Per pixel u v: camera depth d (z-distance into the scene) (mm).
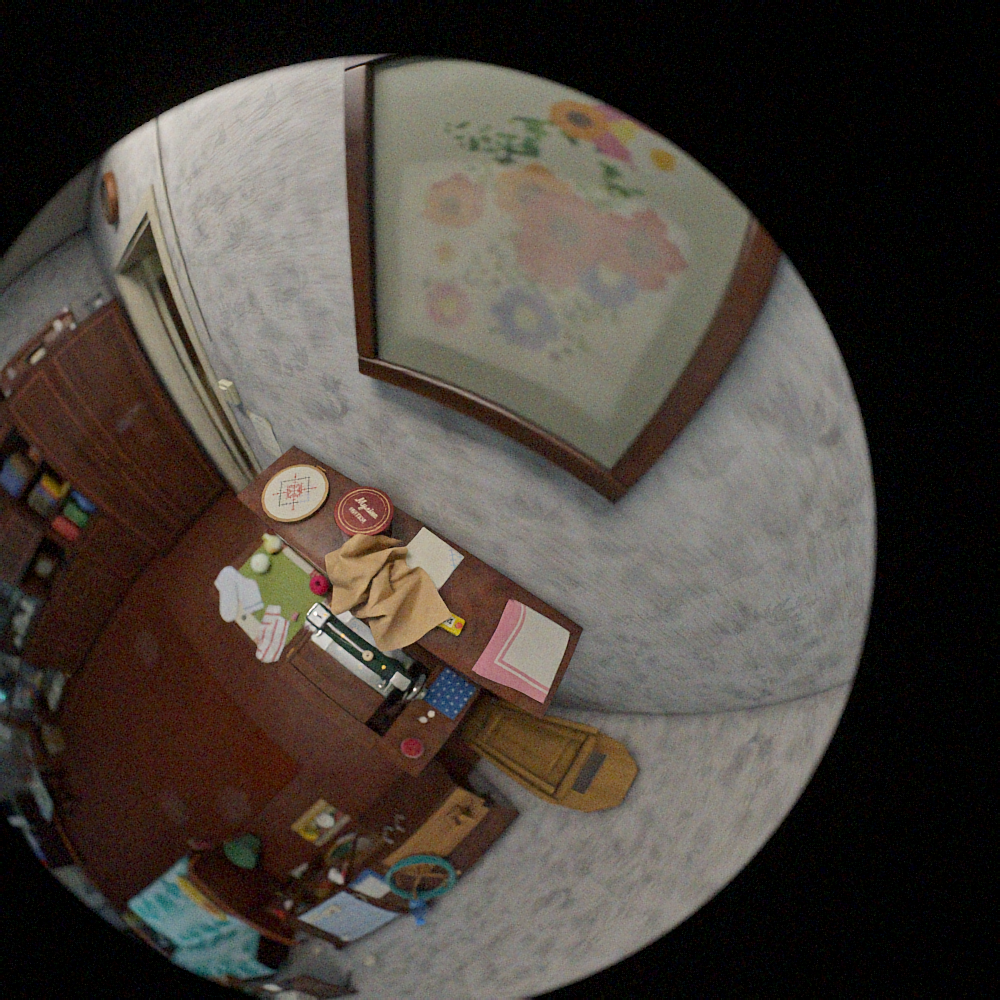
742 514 109
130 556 1610
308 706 1457
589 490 245
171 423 1377
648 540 223
